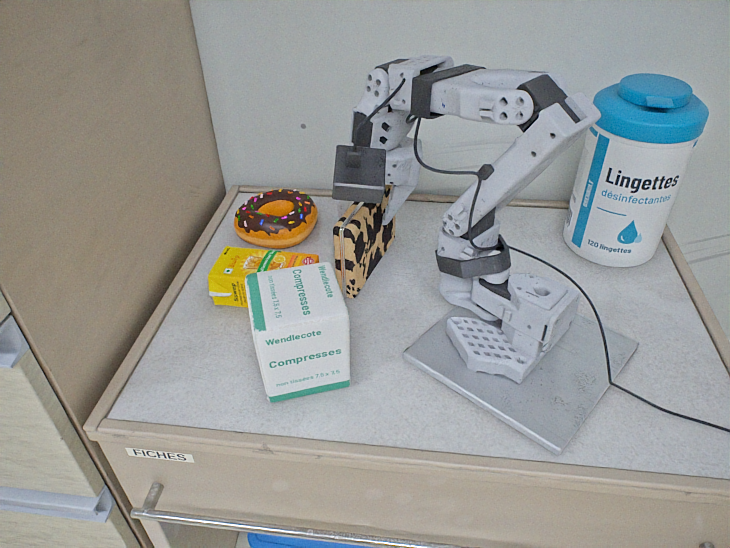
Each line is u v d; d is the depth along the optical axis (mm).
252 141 740
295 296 456
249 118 720
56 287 439
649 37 602
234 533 813
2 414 449
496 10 605
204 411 480
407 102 449
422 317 567
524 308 466
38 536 590
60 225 439
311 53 659
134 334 564
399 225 699
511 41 623
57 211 435
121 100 513
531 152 387
